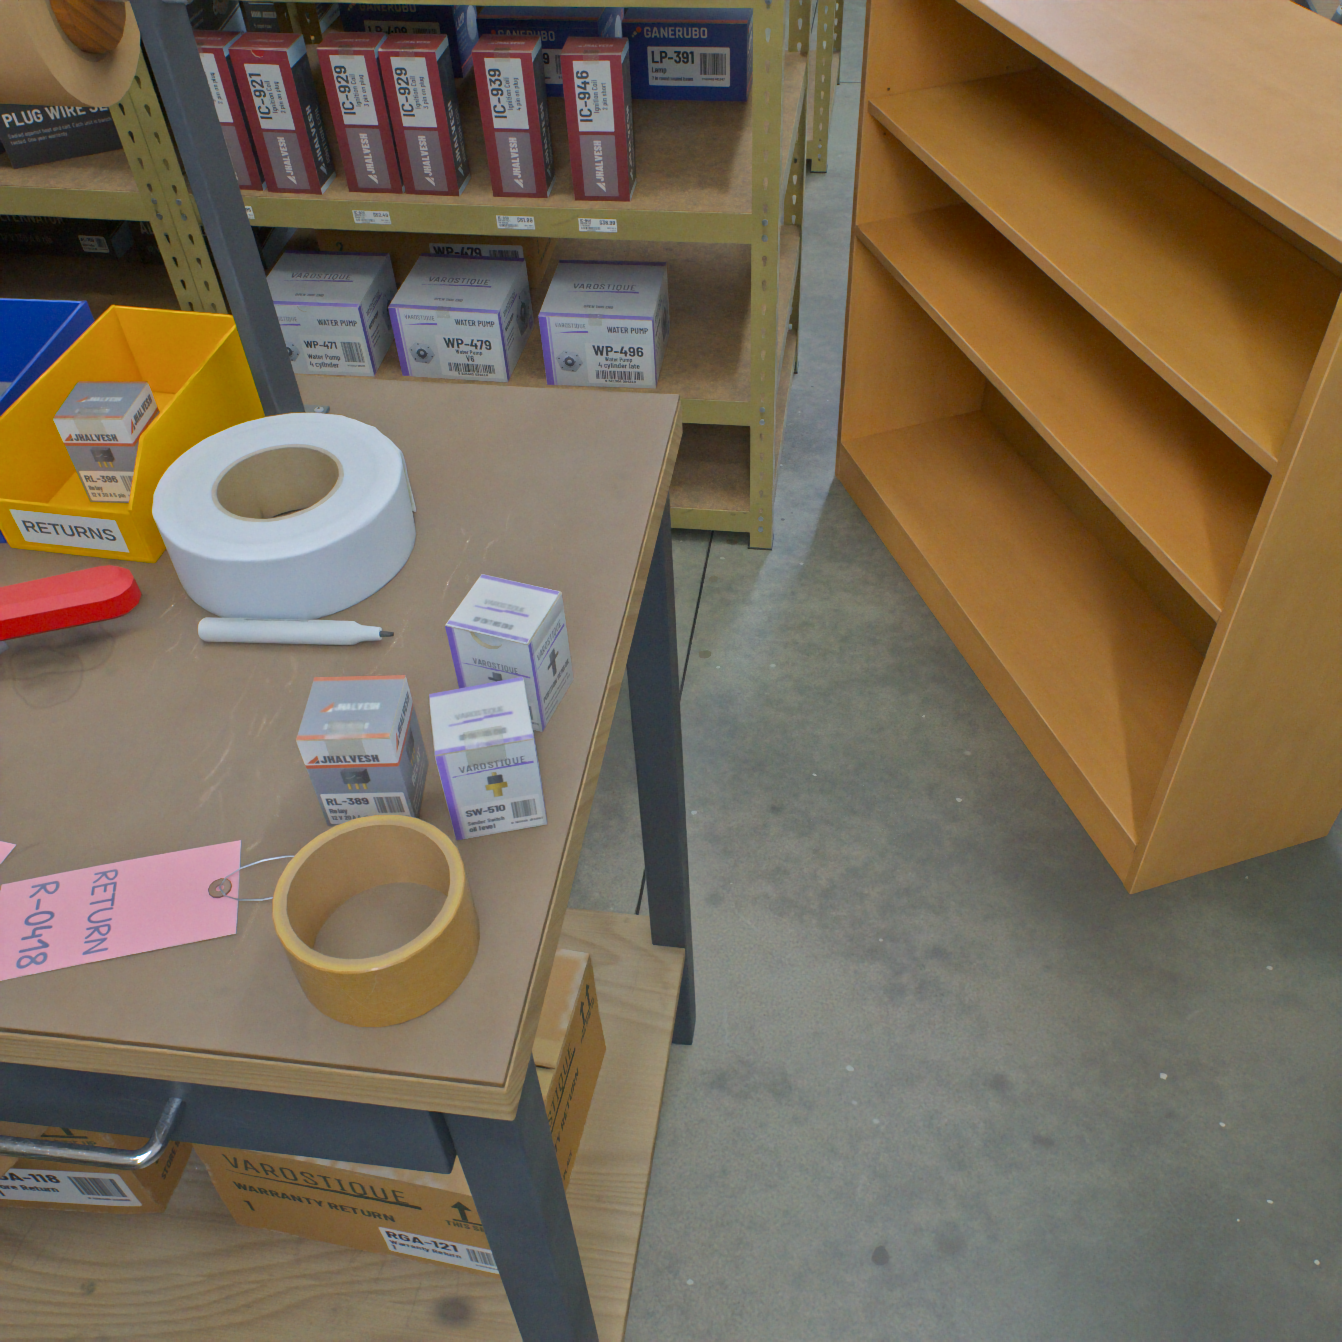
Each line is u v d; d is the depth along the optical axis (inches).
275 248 95.41
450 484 35.31
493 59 68.34
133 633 31.49
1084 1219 55.37
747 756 74.64
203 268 78.74
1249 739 59.86
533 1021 24.52
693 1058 61.29
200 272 78.97
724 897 67.72
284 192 75.08
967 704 76.85
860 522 89.54
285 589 30.70
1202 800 62.43
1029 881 67.68
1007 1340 52.16
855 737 75.34
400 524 32.29
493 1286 46.13
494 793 25.69
